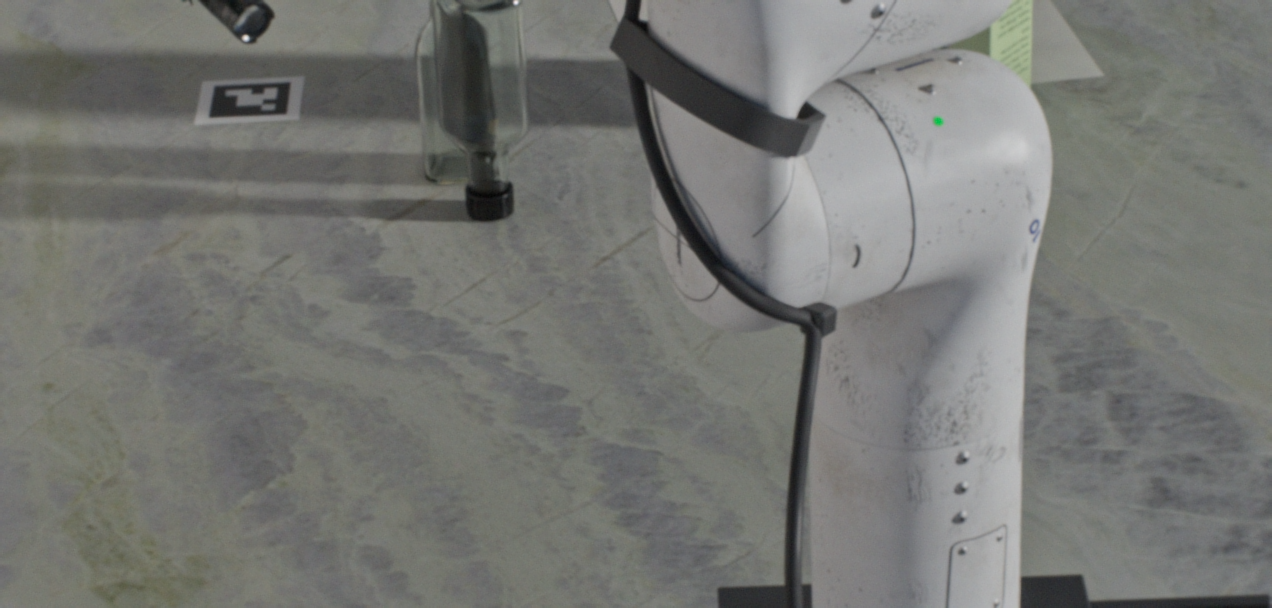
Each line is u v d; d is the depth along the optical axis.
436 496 1.794
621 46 1.391
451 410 1.874
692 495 1.784
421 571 1.730
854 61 1.355
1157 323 1.929
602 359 1.918
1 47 2.345
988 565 1.503
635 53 1.379
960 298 1.440
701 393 1.879
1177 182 2.087
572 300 1.982
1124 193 2.076
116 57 2.322
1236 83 2.211
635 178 2.122
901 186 1.393
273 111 2.232
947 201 1.404
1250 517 1.743
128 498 1.805
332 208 2.102
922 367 1.447
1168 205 2.060
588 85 2.249
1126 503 1.760
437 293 1.997
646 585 1.709
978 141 1.410
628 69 1.394
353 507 1.788
